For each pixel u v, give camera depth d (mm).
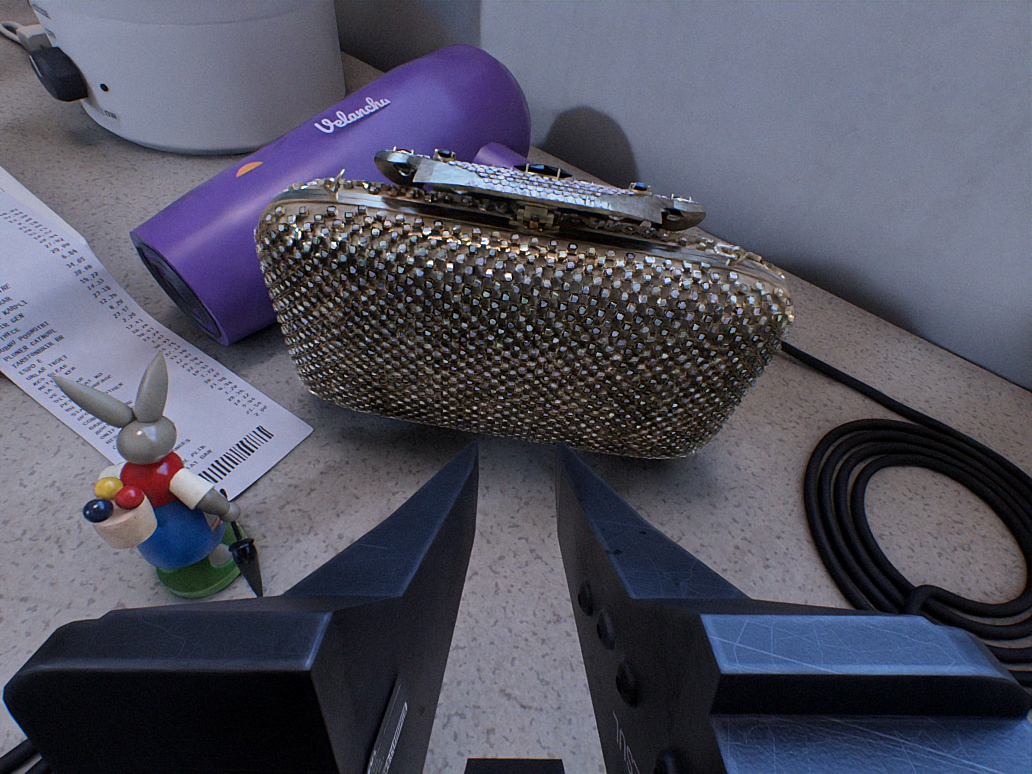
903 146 295
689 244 174
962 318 326
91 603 183
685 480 241
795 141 326
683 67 341
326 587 72
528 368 184
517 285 161
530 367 184
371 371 196
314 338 190
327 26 362
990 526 244
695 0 315
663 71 350
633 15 341
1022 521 243
